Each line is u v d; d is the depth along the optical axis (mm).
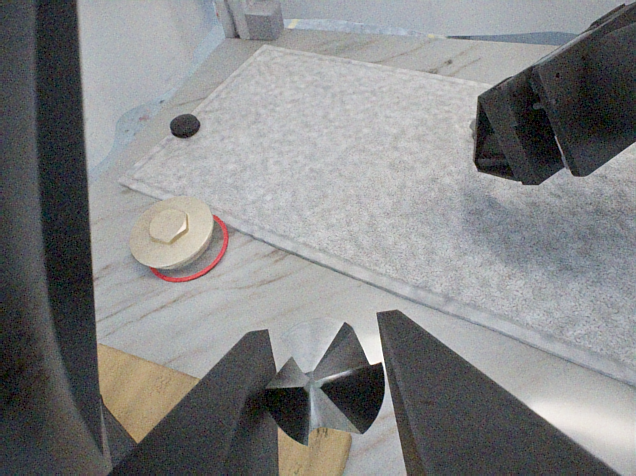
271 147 428
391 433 255
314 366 74
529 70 249
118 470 57
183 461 56
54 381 51
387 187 376
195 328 314
